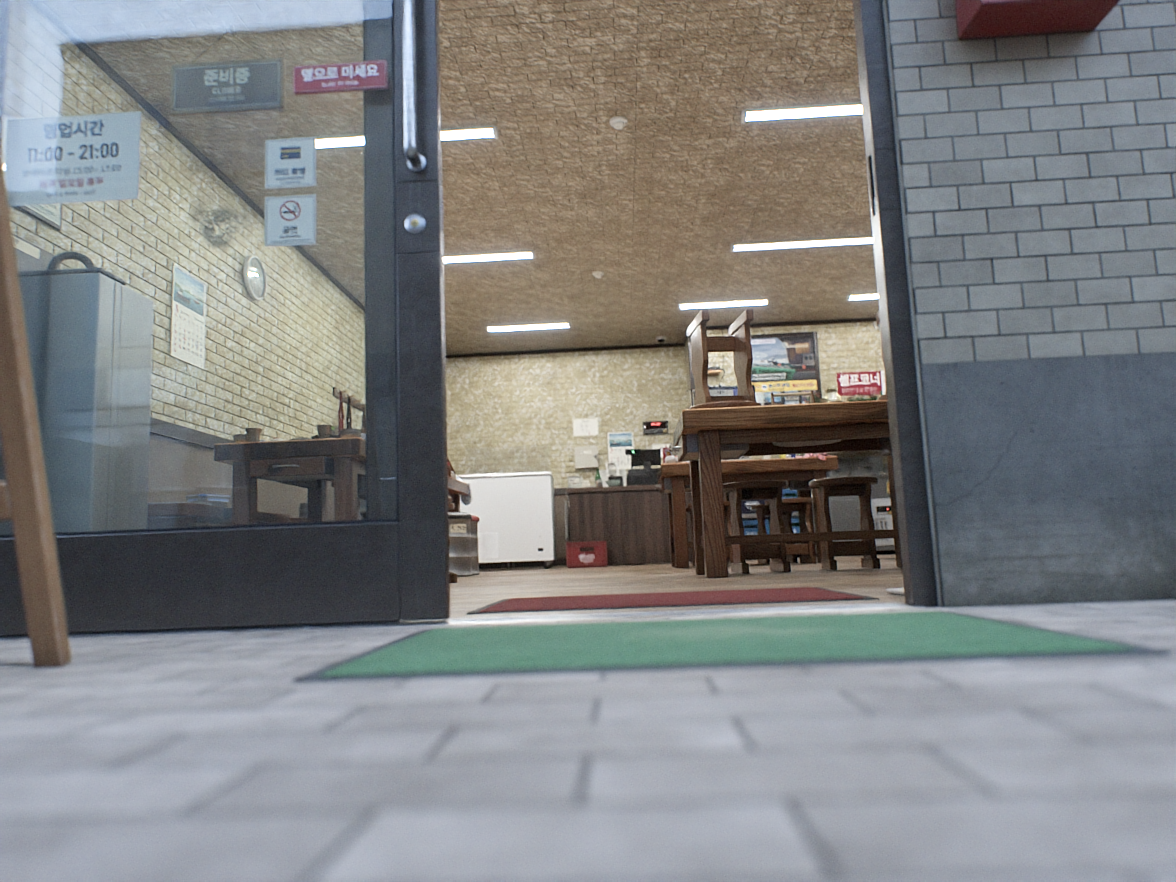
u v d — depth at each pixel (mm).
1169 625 1083
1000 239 1597
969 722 555
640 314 8724
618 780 447
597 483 7998
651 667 862
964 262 1595
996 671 764
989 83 1638
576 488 7956
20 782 494
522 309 8385
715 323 9186
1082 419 1541
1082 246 1587
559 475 9888
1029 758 459
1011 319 1577
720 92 4542
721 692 709
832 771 449
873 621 1249
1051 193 1604
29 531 1079
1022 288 1583
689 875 313
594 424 9937
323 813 409
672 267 7316
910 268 1608
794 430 3625
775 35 4055
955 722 557
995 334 1575
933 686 698
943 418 1554
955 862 315
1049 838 337
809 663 847
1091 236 1589
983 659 834
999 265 1591
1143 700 606
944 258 1599
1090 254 1585
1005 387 1555
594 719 614
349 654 1118
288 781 472
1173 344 1555
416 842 361
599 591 2691
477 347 9826
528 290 7794
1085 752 468
